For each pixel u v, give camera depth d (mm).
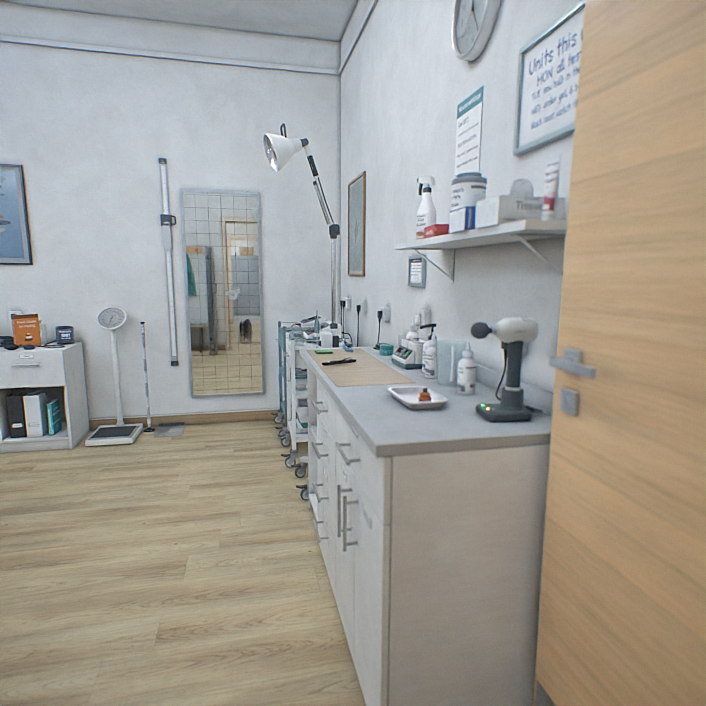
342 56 3958
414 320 2327
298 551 2318
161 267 3997
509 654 1307
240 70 3889
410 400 1520
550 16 1376
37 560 2253
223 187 3999
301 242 4202
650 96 865
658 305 859
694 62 783
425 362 1861
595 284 1007
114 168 3812
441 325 2175
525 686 1335
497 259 1687
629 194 915
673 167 823
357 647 1495
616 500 971
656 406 870
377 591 1239
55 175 3736
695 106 783
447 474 1181
